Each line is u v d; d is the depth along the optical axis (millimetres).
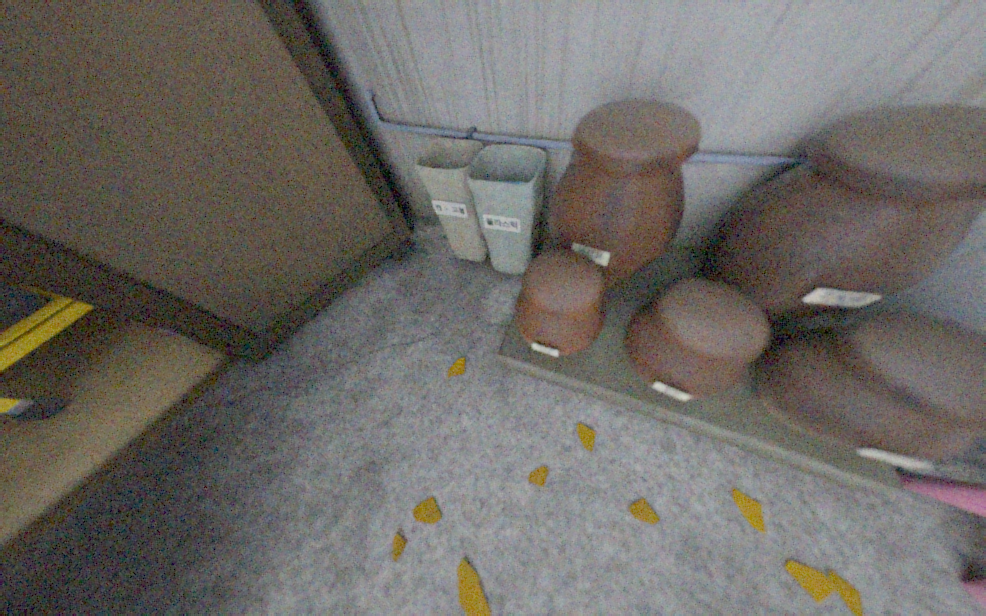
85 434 1026
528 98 939
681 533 747
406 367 1070
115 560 824
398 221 1404
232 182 864
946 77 673
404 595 719
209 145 803
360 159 1127
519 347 954
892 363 530
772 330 929
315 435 952
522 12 784
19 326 1029
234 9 762
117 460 967
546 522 774
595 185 705
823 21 651
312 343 1164
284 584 754
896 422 560
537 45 825
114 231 743
